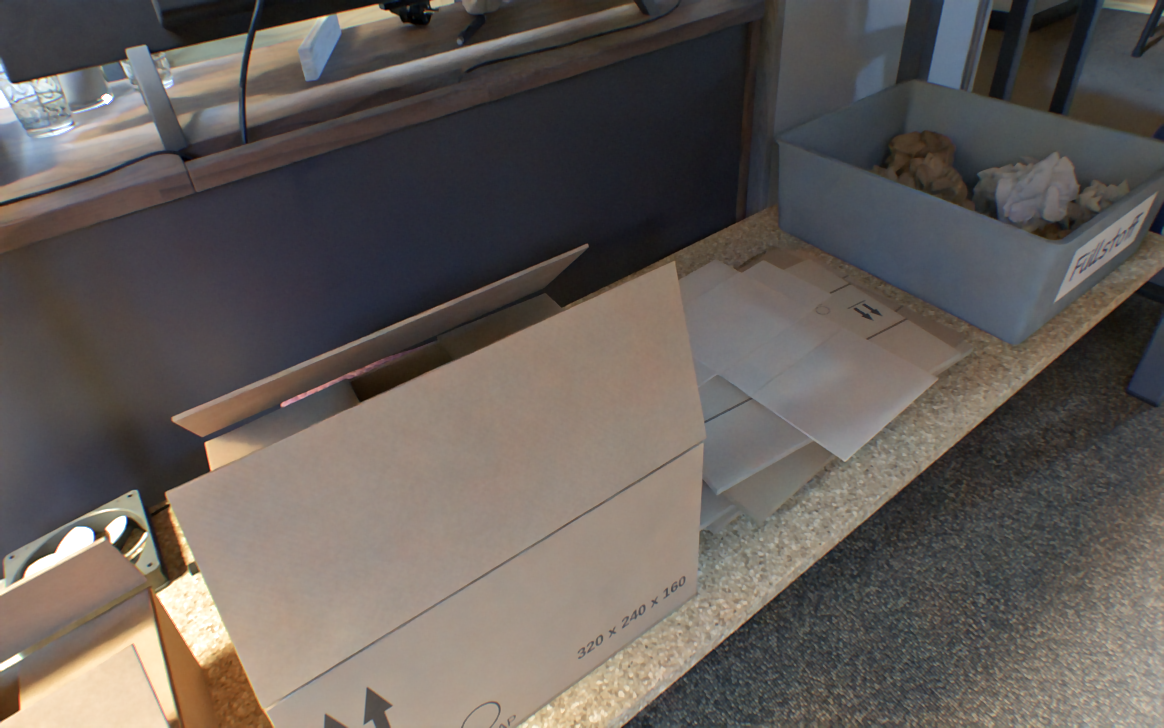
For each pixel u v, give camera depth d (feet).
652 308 1.472
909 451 2.287
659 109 3.240
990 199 3.262
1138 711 2.290
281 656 1.189
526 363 1.341
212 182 2.212
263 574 1.154
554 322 1.359
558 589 1.546
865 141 3.668
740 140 3.658
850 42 3.861
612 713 1.704
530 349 1.341
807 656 2.519
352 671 1.286
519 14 3.447
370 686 1.331
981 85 6.860
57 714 1.220
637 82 3.099
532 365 1.349
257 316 2.517
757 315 2.746
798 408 2.321
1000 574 2.715
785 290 2.866
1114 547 2.769
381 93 2.652
